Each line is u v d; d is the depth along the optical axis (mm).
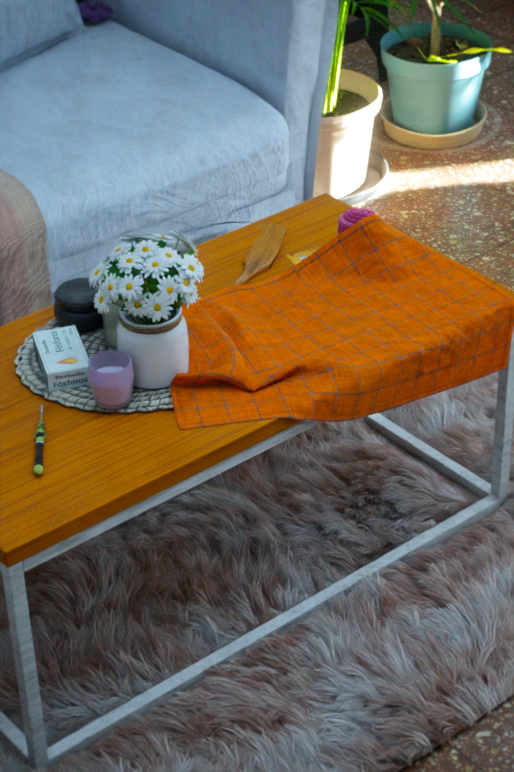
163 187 2878
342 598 2473
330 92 3509
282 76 3019
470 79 3706
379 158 3686
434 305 2443
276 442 2242
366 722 2268
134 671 2354
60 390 2271
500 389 2552
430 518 2642
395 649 2395
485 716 2305
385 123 3828
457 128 3779
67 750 2234
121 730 2266
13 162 2824
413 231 3459
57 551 2060
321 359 2291
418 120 3760
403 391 2364
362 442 2806
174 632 2430
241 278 2504
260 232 2590
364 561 2559
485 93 4021
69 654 2391
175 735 2259
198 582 2494
